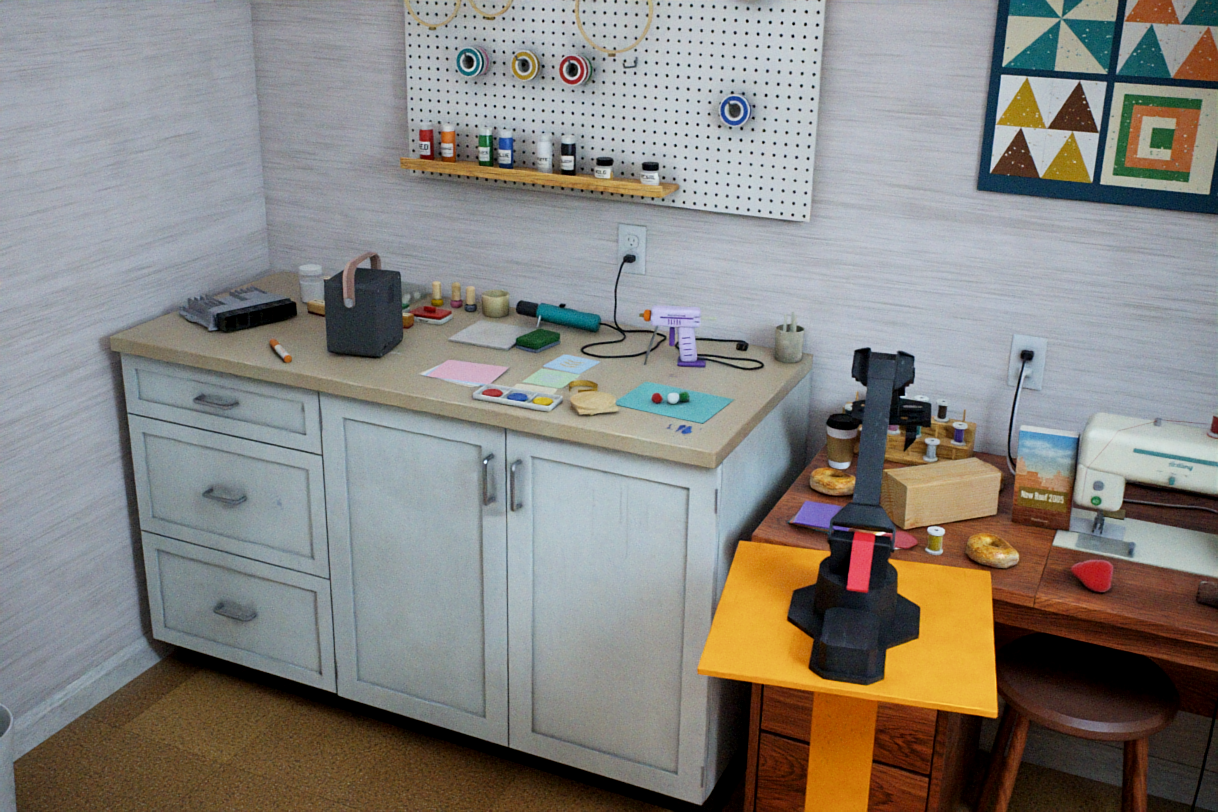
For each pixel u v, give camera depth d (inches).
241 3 130.88
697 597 102.49
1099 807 115.37
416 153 127.54
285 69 132.69
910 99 107.88
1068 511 98.97
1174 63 98.46
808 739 103.56
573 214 124.08
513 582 109.66
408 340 119.37
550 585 108.49
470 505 109.42
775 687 103.37
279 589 121.83
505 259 128.71
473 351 116.84
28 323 113.34
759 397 107.36
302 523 118.07
